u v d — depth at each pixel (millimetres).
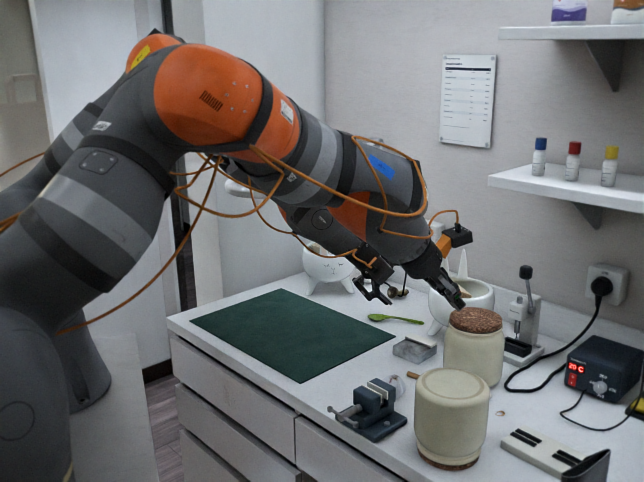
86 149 740
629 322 1318
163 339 3028
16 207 1155
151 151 791
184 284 3036
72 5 2406
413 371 1314
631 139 1232
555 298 1435
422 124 1606
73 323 1270
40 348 661
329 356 1376
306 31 1749
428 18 1521
